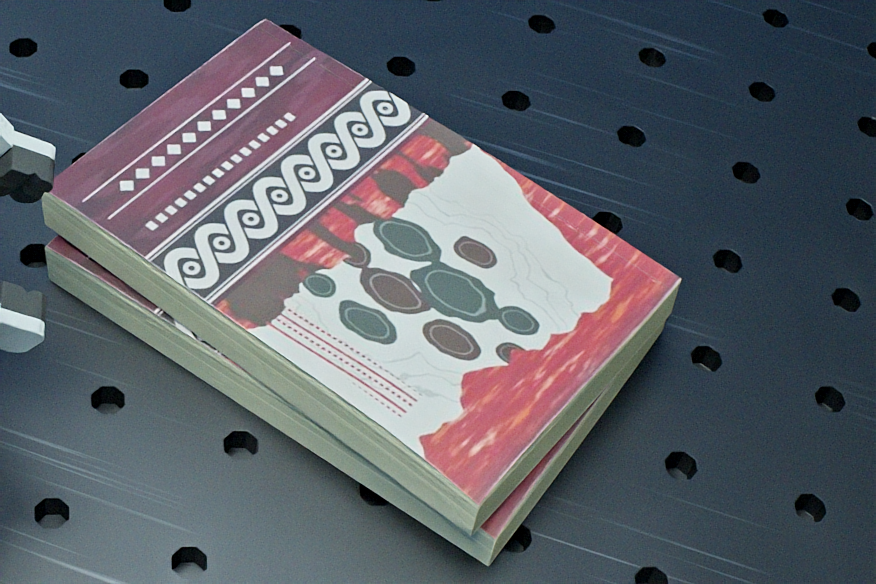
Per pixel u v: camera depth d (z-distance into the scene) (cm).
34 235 66.6
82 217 61.8
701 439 60.2
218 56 66.8
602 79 71.2
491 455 54.8
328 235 60.8
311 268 59.8
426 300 58.8
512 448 55.0
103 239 61.5
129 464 60.2
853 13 73.7
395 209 61.7
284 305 58.7
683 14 73.6
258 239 60.7
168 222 61.2
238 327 58.5
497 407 55.8
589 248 60.5
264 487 59.5
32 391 62.2
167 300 60.8
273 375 58.6
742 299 64.0
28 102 70.8
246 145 63.7
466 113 70.0
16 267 65.6
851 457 59.5
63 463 60.3
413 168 63.0
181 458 60.3
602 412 61.0
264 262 60.0
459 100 70.5
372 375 56.7
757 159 68.3
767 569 56.8
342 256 60.2
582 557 57.5
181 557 58.8
